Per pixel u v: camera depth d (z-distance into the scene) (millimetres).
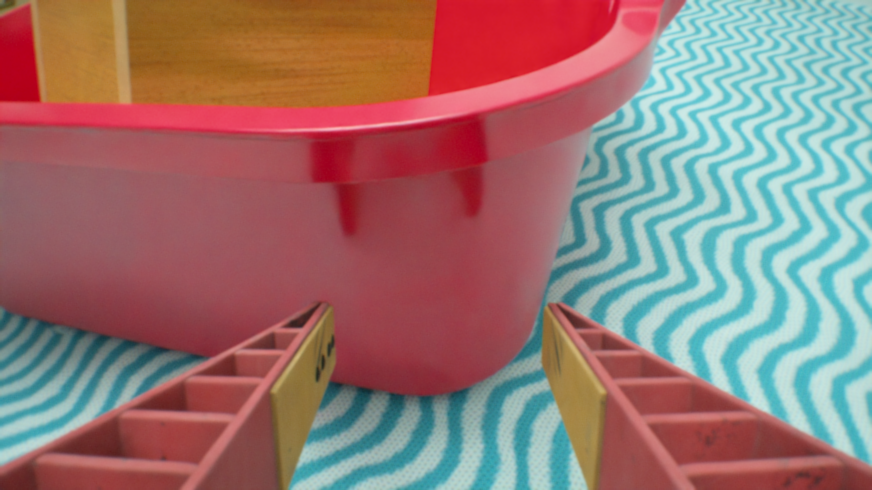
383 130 114
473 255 163
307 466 209
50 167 163
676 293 265
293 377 112
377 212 145
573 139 158
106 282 212
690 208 316
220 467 75
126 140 128
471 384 220
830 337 235
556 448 207
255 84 215
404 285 167
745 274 271
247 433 87
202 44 195
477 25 389
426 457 209
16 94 317
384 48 254
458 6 387
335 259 161
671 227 304
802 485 72
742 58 481
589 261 288
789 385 218
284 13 213
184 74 194
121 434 87
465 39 395
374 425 221
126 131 126
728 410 92
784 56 481
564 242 301
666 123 396
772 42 509
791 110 400
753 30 536
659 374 110
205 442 87
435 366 203
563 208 183
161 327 231
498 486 197
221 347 230
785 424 82
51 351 264
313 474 206
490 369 218
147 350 261
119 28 179
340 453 213
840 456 72
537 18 373
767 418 85
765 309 252
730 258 281
